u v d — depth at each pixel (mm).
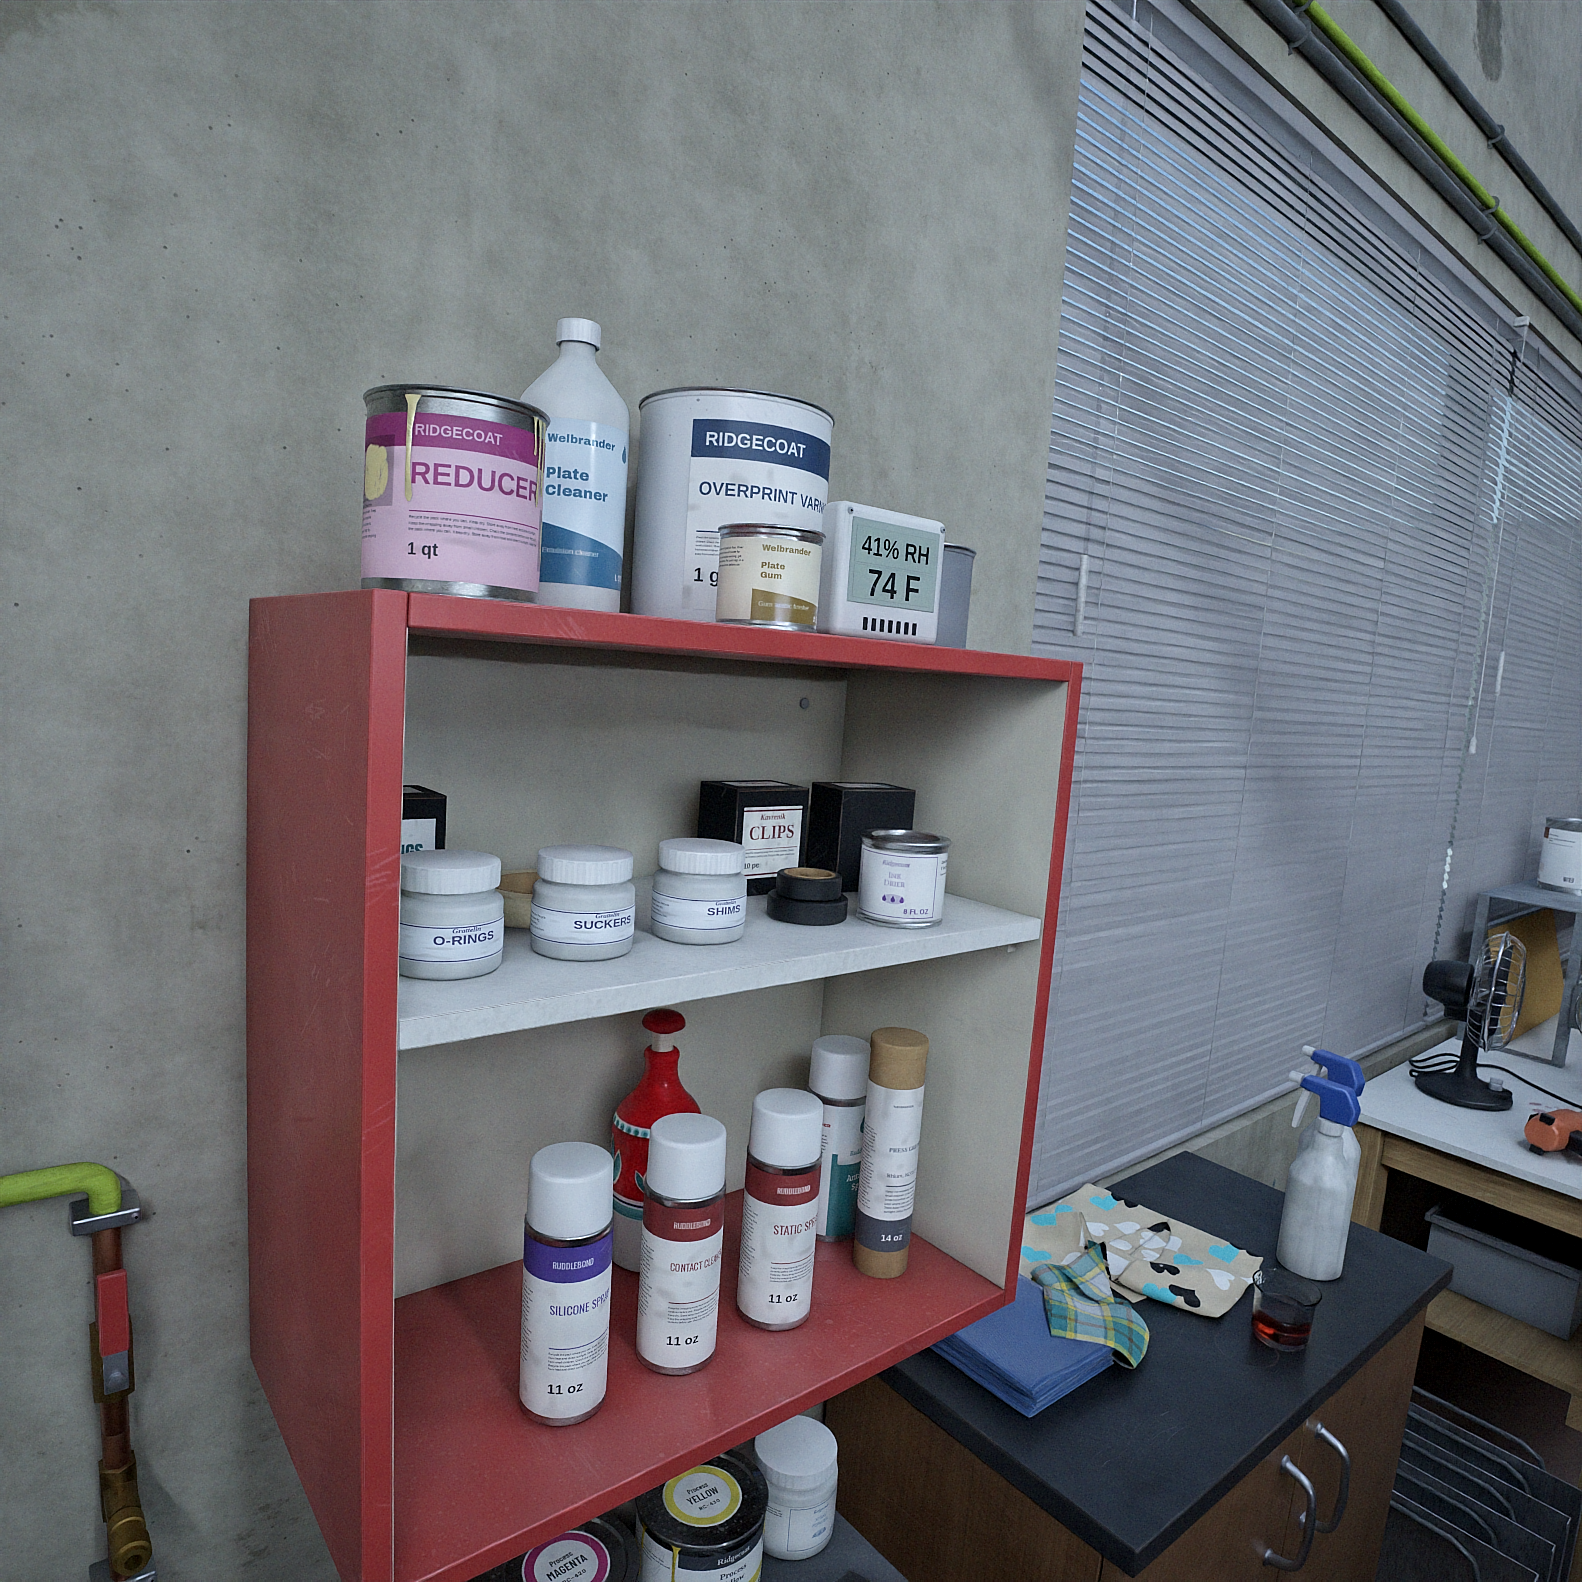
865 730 1105
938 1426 1105
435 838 744
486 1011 596
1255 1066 1993
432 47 776
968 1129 1001
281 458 752
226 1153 792
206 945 764
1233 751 1765
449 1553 633
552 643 771
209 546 730
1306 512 1825
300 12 716
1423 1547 1610
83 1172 704
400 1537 641
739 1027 1096
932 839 897
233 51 694
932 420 1168
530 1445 730
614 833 967
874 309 1092
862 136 1051
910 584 827
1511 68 2134
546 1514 670
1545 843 2727
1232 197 1547
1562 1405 2557
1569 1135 1905
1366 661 2070
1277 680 1835
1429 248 1987
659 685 976
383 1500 589
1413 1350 1429
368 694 528
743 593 716
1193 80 1445
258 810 735
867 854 869
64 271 653
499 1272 939
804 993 1149
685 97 918
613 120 878
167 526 712
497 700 876
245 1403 825
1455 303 2249
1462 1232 2085
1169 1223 1477
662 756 989
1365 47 1706
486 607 560
